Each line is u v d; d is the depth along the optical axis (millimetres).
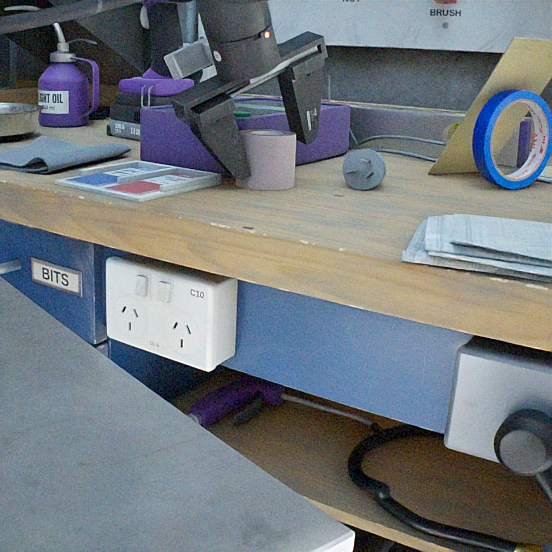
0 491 299
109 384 403
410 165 824
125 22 1327
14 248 773
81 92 1128
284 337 586
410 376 521
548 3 894
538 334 415
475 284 436
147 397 388
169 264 633
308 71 655
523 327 420
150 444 341
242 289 605
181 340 604
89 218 641
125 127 998
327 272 502
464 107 1024
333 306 554
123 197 636
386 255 476
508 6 928
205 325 583
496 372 439
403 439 732
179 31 951
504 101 670
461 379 455
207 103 633
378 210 603
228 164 660
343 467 684
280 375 594
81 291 715
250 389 806
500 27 940
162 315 611
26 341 458
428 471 670
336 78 1145
